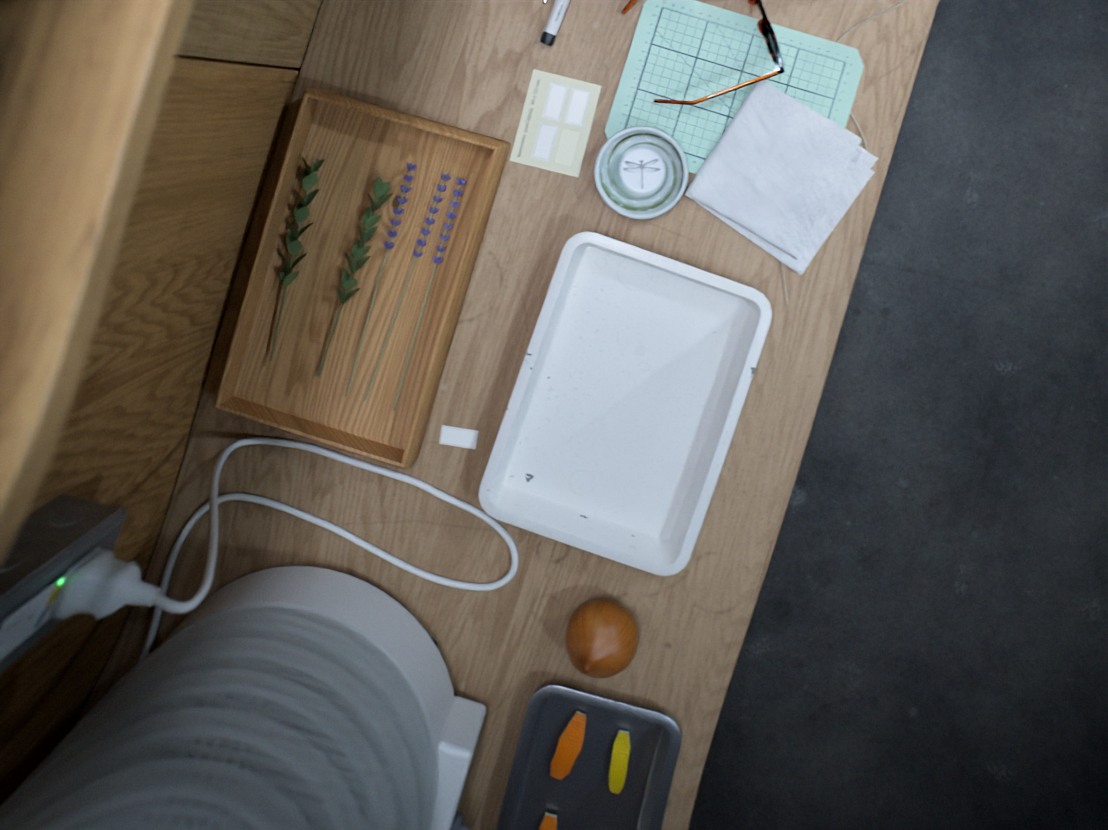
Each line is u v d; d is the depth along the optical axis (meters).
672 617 0.841
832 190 0.847
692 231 0.854
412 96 0.862
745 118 0.843
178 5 0.350
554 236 0.855
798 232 0.845
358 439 0.832
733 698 1.695
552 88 0.859
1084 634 1.692
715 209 0.844
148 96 0.348
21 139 0.341
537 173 0.857
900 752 1.688
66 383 0.347
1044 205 1.723
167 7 0.343
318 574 0.813
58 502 0.654
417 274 0.847
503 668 0.840
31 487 0.349
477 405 0.850
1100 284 1.716
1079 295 1.716
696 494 0.820
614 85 0.860
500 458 0.813
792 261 0.845
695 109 0.855
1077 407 1.708
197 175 0.729
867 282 1.721
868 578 1.701
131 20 0.342
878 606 1.698
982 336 1.715
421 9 0.865
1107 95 1.730
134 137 0.346
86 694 0.840
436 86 0.862
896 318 1.718
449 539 0.846
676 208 0.855
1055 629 1.693
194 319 0.797
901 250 1.723
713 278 0.817
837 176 0.847
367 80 0.863
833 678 1.694
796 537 1.705
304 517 0.841
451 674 0.841
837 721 1.691
